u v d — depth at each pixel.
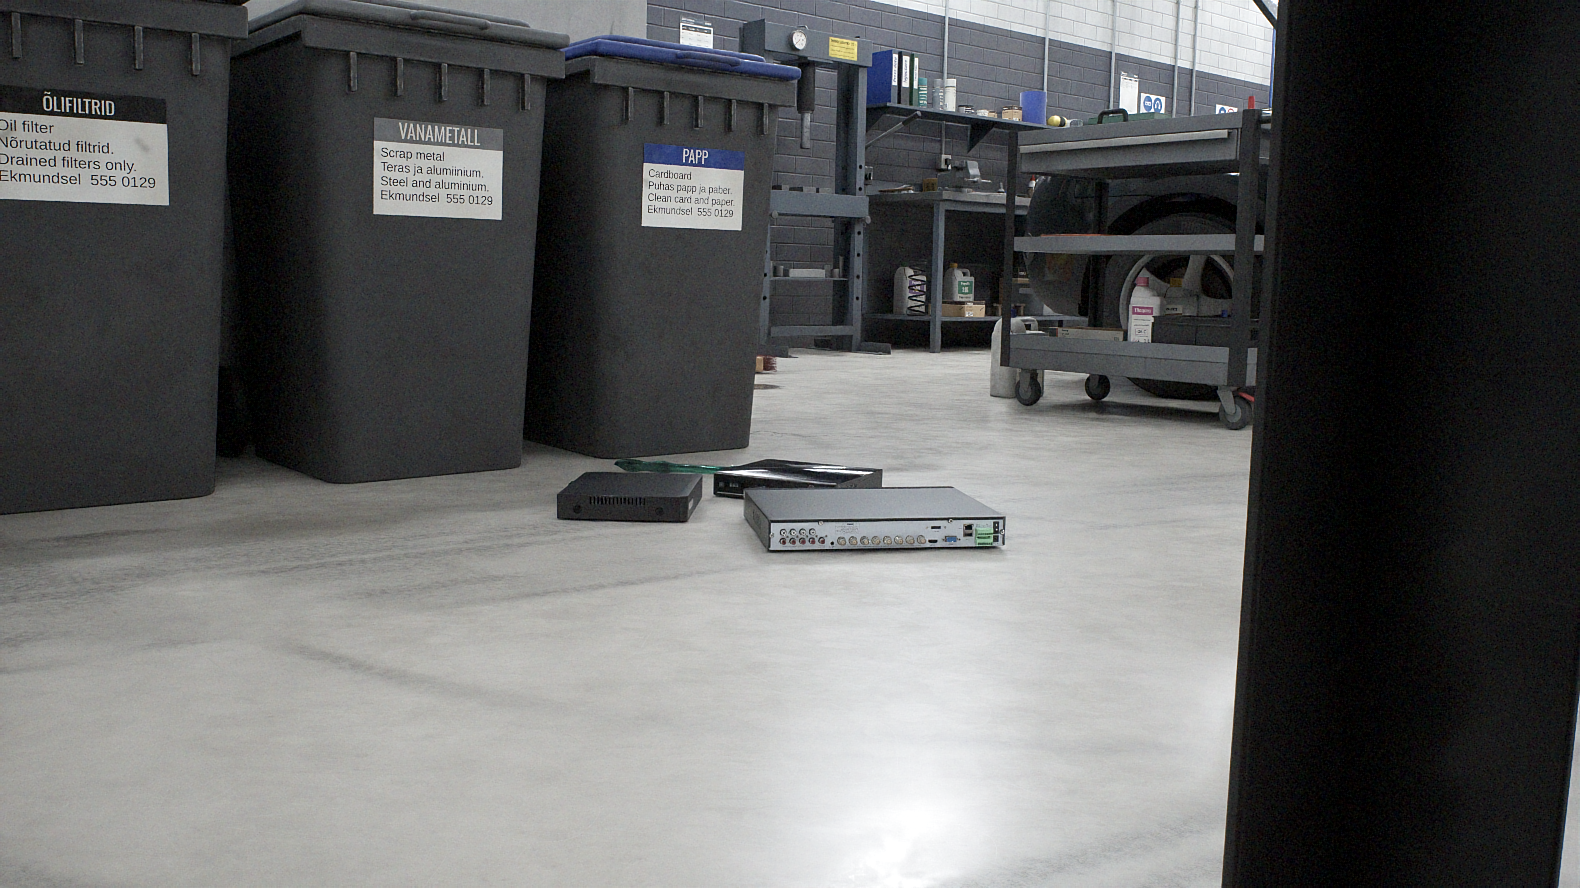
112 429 2.172
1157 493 2.528
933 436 3.377
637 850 0.920
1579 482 0.191
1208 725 1.202
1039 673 1.354
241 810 0.972
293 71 2.355
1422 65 0.205
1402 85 0.208
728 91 2.860
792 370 5.643
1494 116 0.197
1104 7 8.879
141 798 0.989
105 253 2.121
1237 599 1.686
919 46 7.779
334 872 0.875
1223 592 1.724
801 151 7.274
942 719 1.208
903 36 7.685
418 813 0.975
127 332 2.162
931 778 1.064
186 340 2.224
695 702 1.243
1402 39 0.207
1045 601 1.660
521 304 2.638
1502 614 0.201
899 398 4.424
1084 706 1.251
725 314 2.970
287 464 2.631
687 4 6.676
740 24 6.907
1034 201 5.076
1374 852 0.220
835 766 1.087
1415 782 0.214
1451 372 0.205
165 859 0.887
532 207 2.623
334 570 1.755
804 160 7.295
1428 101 0.205
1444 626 0.208
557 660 1.369
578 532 2.046
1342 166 0.199
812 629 1.509
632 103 2.714
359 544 1.924
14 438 2.080
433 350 2.526
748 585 1.717
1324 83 0.193
